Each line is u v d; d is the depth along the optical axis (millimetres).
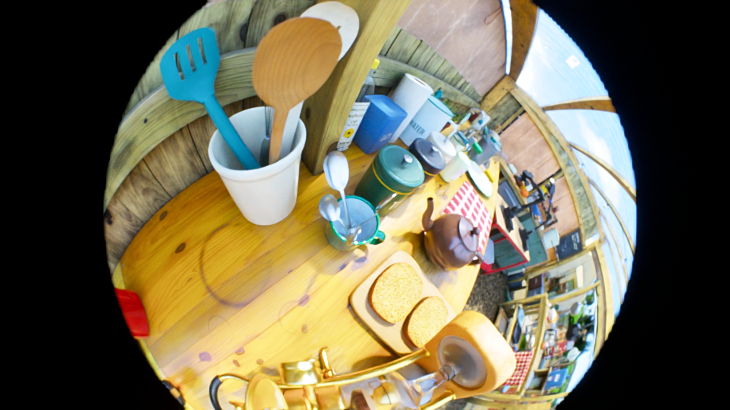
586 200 785
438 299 304
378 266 314
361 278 298
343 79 169
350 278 289
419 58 361
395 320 251
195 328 115
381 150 272
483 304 1608
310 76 81
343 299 267
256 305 199
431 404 99
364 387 195
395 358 245
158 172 106
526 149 1388
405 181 261
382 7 75
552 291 3177
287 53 55
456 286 384
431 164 325
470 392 84
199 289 155
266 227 261
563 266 2420
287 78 74
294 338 202
